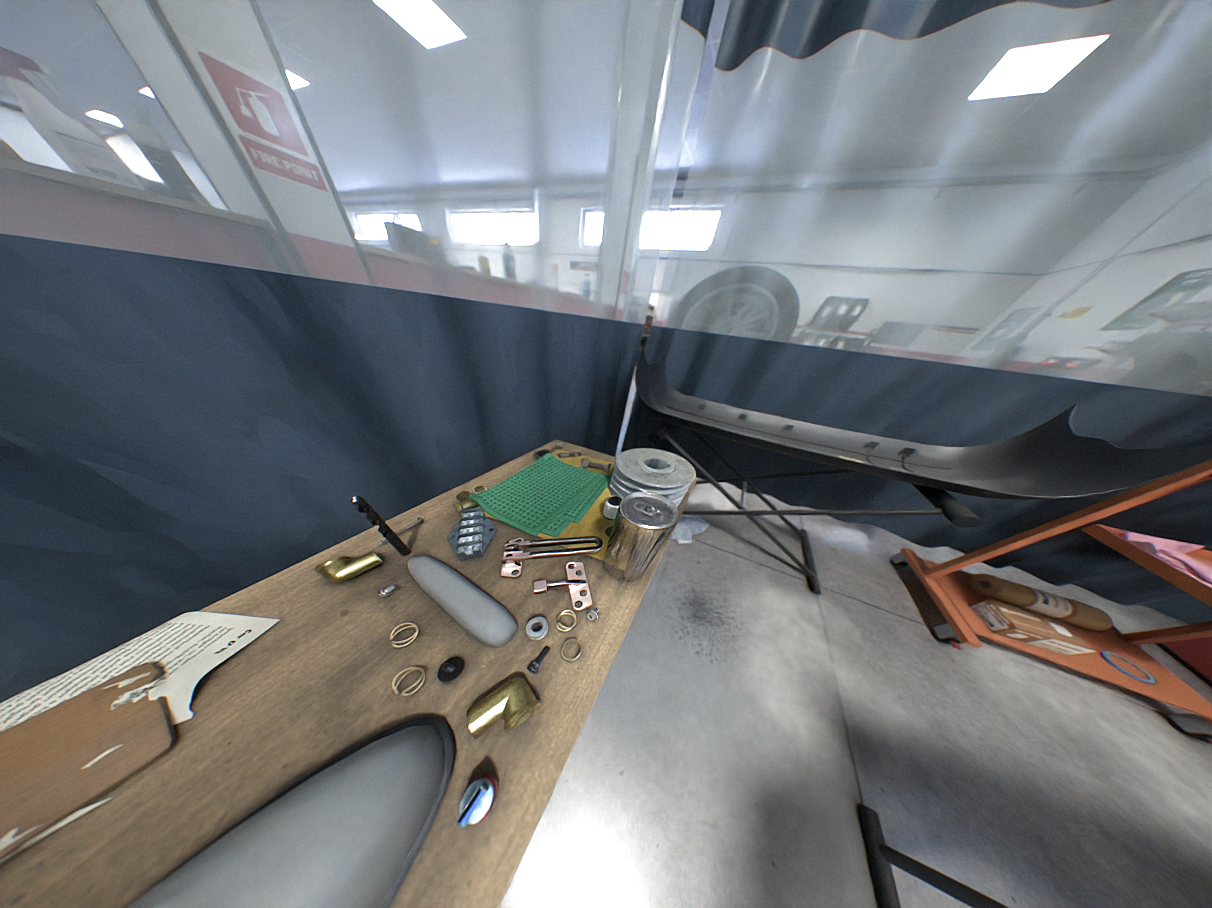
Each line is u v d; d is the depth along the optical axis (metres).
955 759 0.665
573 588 0.282
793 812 0.560
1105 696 0.842
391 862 0.127
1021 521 1.069
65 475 0.250
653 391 1.112
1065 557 1.070
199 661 0.197
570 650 0.234
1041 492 0.658
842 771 0.623
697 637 0.859
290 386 0.325
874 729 0.700
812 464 1.261
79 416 0.247
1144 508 0.859
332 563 0.261
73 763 0.150
